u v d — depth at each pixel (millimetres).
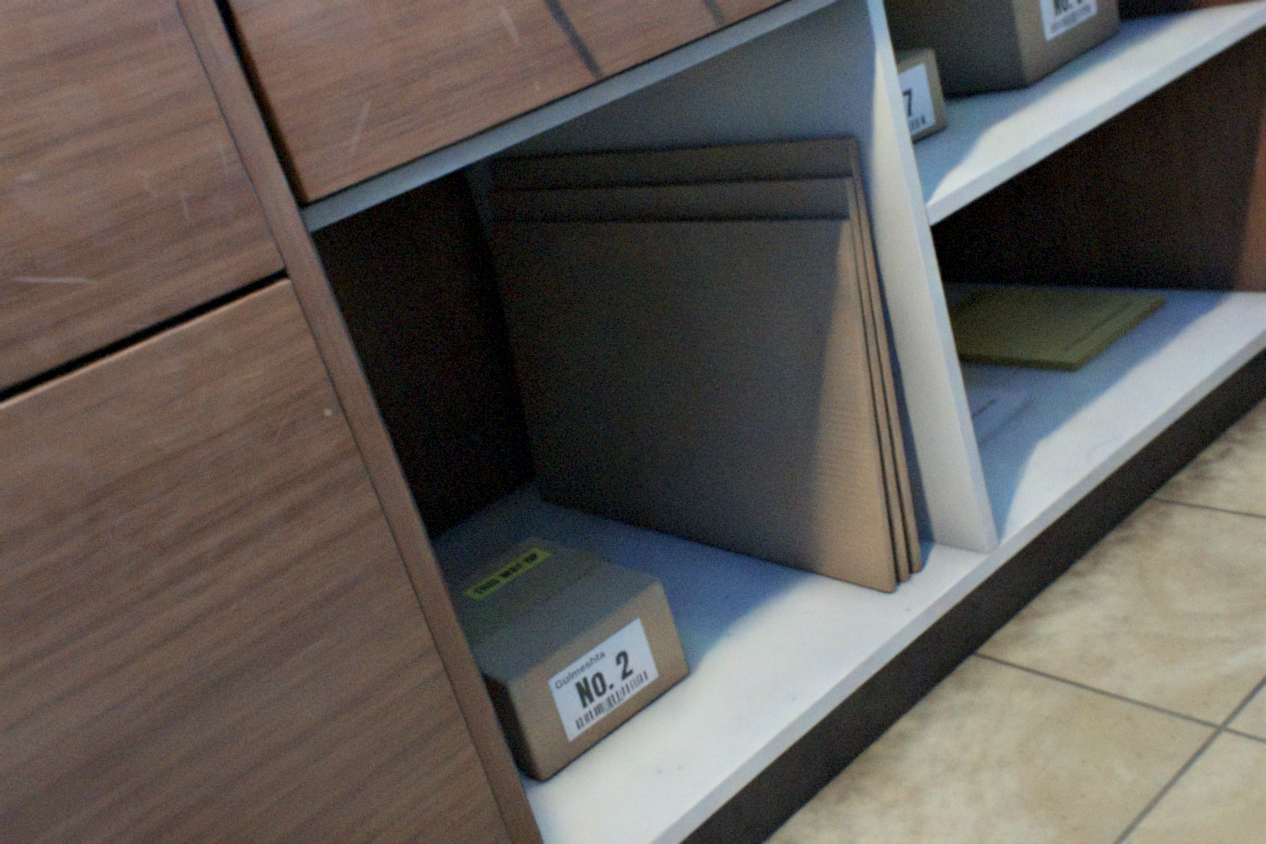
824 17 1118
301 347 746
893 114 1114
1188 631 1228
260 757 757
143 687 712
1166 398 1441
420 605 813
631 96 1336
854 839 1104
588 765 1137
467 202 1628
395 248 1574
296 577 759
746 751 1094
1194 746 1096
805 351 1230
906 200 1140
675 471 1430
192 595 723
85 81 664
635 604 1166
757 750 1093
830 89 1147
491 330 1668
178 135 693
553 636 1141
